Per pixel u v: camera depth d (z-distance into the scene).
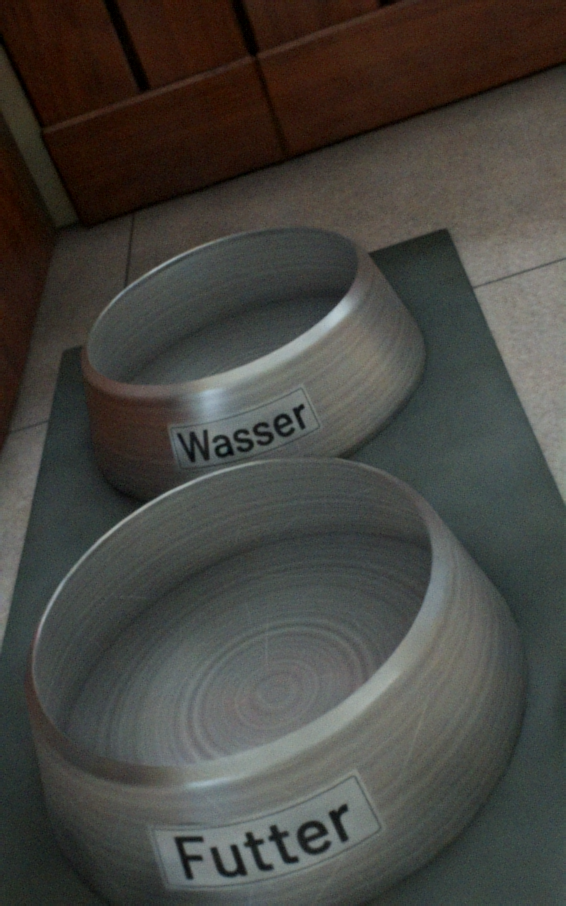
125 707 0.428
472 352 0.550
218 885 0.335
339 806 0.327
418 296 0.609
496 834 0.342
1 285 0.701
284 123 0.815
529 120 0.753
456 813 0.344
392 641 0.411
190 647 0.442
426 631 0.341
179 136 0.817
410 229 0.685
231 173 0.834
